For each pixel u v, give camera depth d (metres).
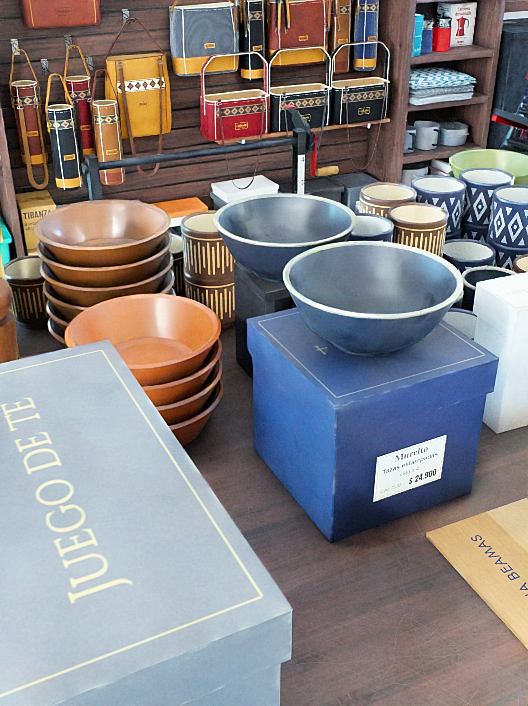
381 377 0.699
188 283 1.071
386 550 0.736
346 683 0.615
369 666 0.628
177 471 0.486
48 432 0.520
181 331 0.894
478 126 4.570
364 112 4.215
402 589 0.696
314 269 0.776
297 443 0.759
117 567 0.418
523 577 0.702
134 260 0.928
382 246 0.790
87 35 3.751
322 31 4.021
